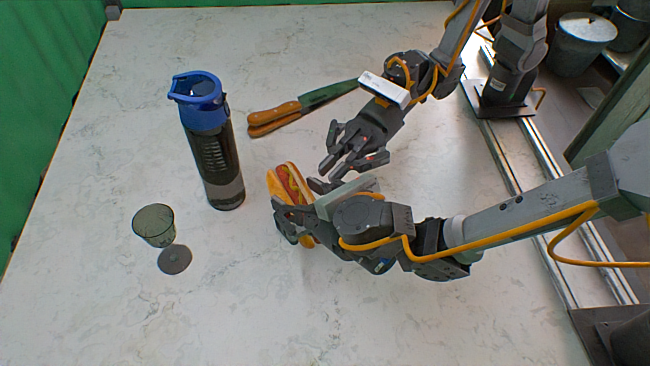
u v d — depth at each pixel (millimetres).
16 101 718
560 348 609
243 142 847
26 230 710
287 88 955
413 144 854
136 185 773
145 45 1043
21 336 602
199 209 743
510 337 616
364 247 467
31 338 601
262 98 931
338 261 686
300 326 619
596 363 572
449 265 455
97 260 678
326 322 623
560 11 2350
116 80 957
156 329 612
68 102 881
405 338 611
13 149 710
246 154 827
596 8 2527
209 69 991
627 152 341
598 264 458
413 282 666
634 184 322
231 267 675
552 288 666
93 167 797
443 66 702
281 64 1009
